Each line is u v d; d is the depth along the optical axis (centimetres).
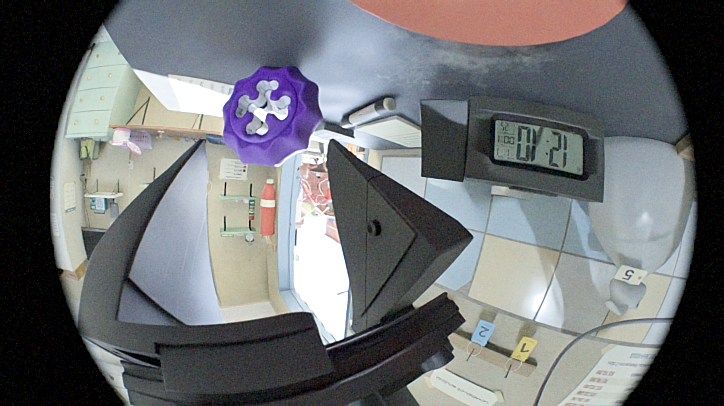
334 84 17.2
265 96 14.0
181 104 17.3
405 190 6.6
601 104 6.4
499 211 30.9
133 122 60.7
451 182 38.8
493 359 25.5
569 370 12.4
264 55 11.2
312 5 6.6
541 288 23.0
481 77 11.6
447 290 37.7
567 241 20.6
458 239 5.1
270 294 176.9
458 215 37.3
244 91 11.5
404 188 6.7
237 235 147.0
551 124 10.8
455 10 5.3
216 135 98.3
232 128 12.0
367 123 29.8
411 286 5.4
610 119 7.0
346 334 66.6
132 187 71.0
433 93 16.5
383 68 13.5
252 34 8.3
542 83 9.0
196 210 5.2
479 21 5.4
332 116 28.2
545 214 24.3
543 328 20.9
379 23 8.2
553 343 18.1
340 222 8.9
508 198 29.7
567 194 10.3
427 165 17.9
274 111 26.2
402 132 30.6
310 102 13.4
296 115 12.9
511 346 24.8
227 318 129.7
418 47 10.0
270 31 8.4
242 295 158.8
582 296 16.3
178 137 94.2
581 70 5.2
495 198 31.7
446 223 5.6
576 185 9.8
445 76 13.0
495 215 31.5
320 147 161.5
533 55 6.8
